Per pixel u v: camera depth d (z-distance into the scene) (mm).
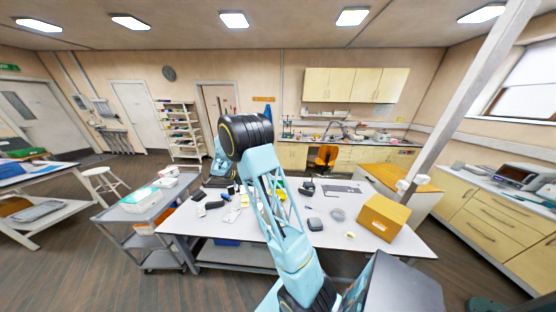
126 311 1127
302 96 2991
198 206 1158
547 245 1139
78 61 3134
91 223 1908
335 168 3222
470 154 2097
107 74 3223
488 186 1523
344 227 1013
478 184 1557
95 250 1572
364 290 273
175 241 1076
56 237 1709
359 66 2730
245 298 1213
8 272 1361
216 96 3899
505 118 1948
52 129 3449
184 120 3441
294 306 312
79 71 3245
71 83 3362
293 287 302
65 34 2281
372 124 3190
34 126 3204
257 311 419
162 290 1254
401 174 1817
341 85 2652
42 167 1689
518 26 604
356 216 1113
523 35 1671
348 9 1504
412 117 3095
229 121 262
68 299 1187
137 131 3898
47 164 1766
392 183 1607
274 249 324
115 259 1488
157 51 2909
